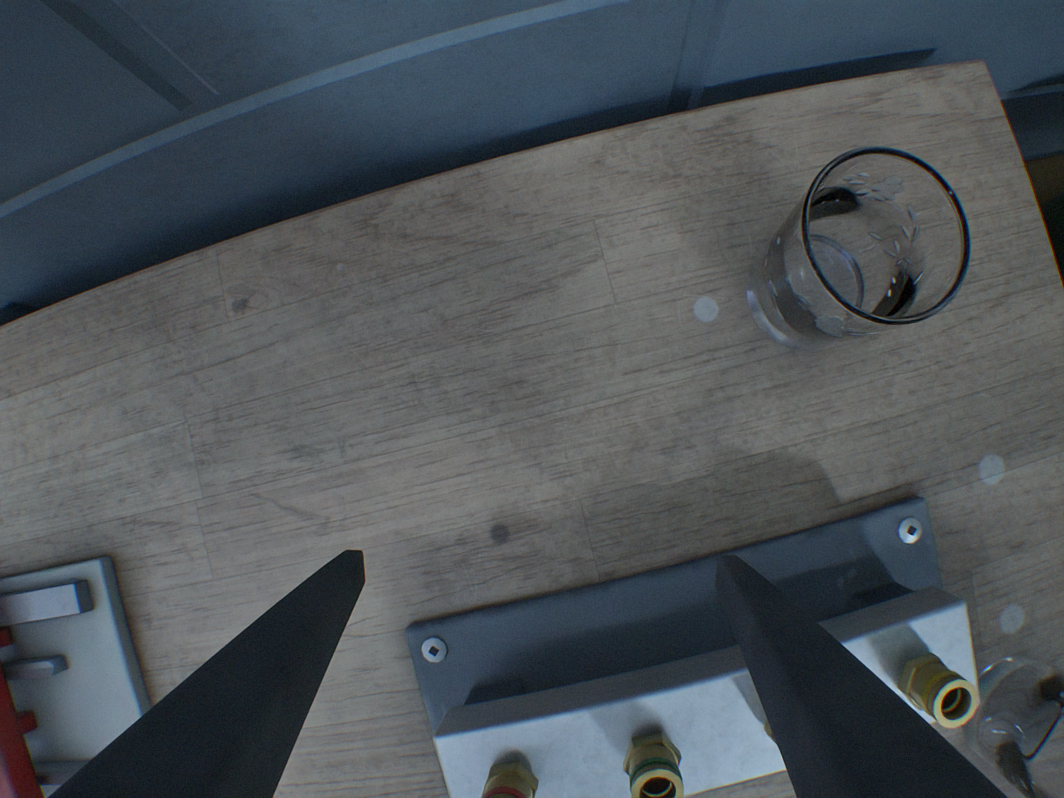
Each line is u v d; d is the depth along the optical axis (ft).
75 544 1.124
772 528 1.021
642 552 1.037
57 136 0.783
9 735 0.993
